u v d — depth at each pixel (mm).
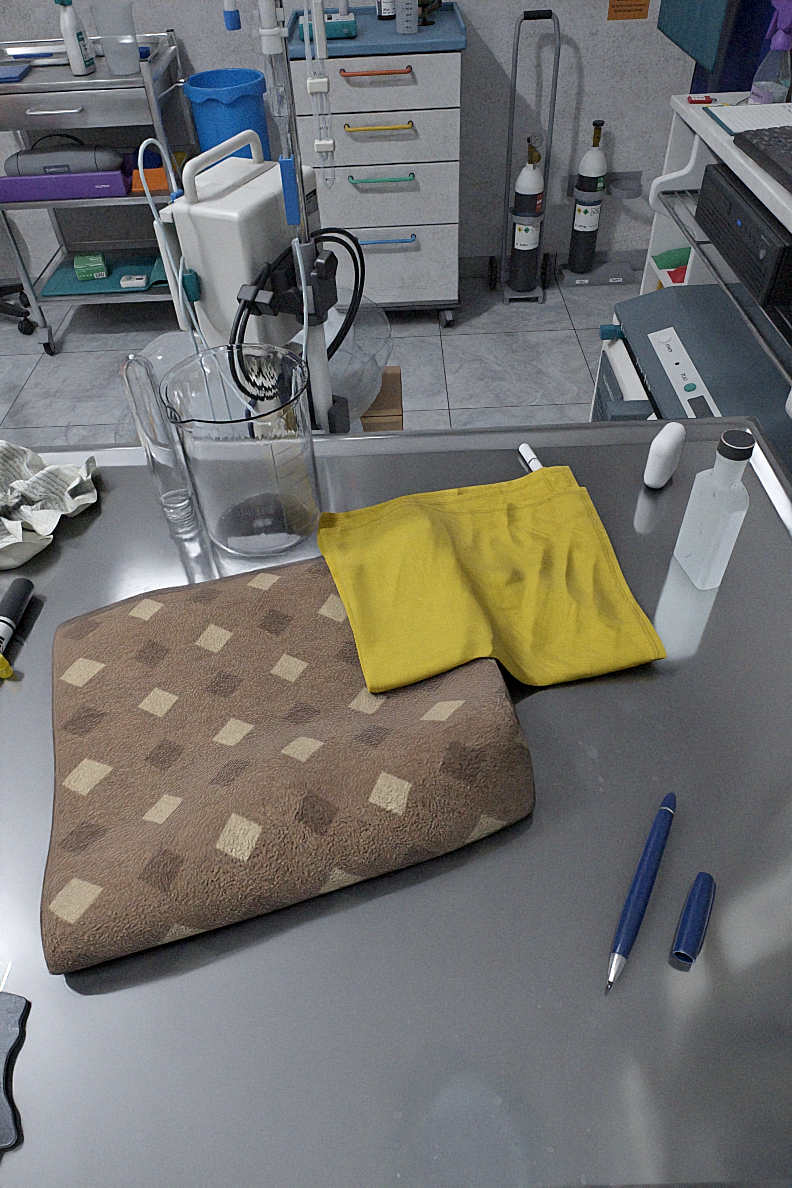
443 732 463
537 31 2646
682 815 484
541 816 488
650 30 2650
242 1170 367
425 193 2579
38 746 539
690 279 1607
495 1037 402
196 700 533
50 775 523
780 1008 407
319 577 605
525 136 2875
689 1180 358
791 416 995
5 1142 374
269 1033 408
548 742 525
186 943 442
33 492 697
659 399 1314
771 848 467
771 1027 401
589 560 637
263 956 435
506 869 465
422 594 574
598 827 481
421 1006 414
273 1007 417
